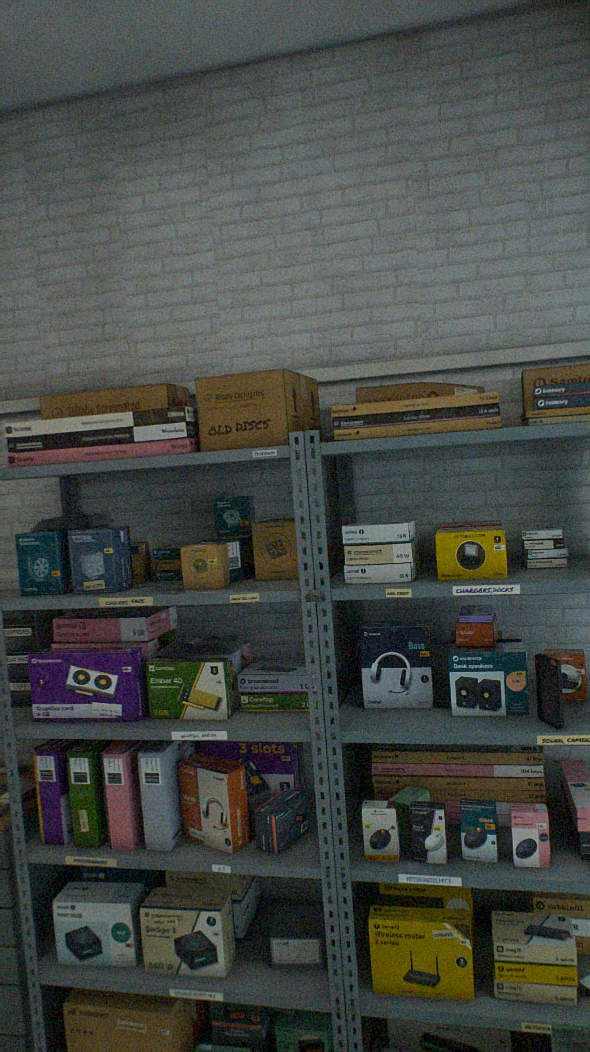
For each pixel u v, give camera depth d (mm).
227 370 2276
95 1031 2116
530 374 1879
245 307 2247
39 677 2048
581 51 1984
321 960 2017
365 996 1899
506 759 1991
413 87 2087
